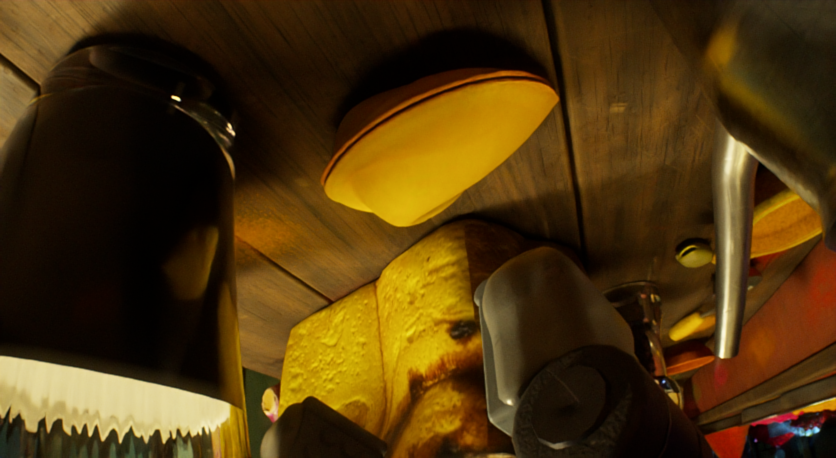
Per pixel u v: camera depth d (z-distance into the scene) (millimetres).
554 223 217
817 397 352
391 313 222
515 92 117
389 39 121
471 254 188
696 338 479
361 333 240
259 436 1190
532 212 206
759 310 410
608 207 208
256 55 120
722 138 120
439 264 195
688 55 91
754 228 215
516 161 173
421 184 122
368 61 127
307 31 116
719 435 794
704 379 664
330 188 130
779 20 60
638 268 276
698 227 236
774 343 381
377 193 125
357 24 116
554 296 51
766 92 69
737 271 125
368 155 116
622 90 144
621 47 128
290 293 258
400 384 202
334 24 115
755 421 502
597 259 257
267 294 257
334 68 128
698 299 350
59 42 102
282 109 139
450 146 119
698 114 155
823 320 282
